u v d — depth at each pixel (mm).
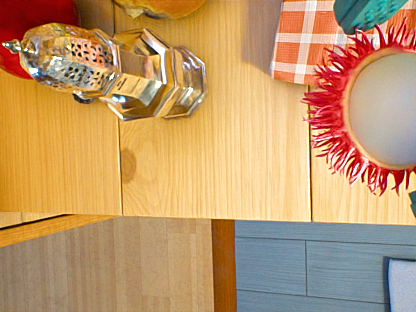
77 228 1561
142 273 1473
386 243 1180
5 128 460
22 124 452
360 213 334
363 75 134
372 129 130
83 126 424
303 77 327
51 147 440
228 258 1349
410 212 321
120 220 1493
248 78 361
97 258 1537
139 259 1474
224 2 364
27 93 447
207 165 378
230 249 1345
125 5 359
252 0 355
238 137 367
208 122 376
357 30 137
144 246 1464
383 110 126
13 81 453
